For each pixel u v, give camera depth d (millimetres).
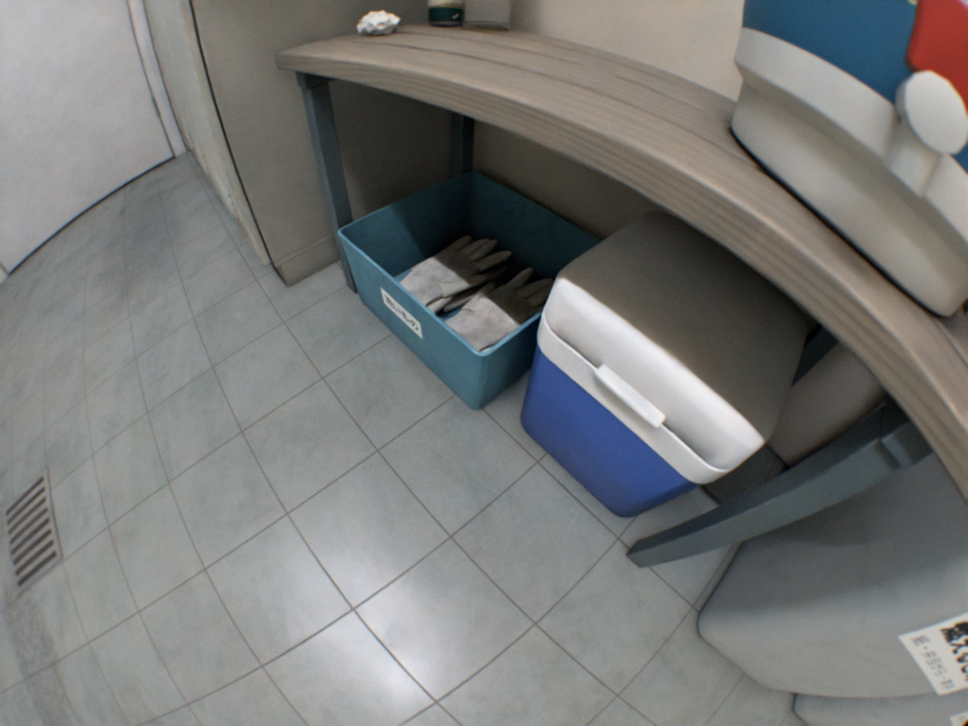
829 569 187
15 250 780
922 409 77
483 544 422
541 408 434
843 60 66
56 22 393
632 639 340
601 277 308
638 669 315
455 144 607
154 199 951
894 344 84
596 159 165
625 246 336
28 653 184
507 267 704
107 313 645
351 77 272
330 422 516
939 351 78
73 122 729
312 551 408
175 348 588
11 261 782
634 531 425
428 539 425
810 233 115
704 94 254
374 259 624
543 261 643
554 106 169
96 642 264
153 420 500
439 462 486
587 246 551
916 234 77
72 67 581
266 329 615
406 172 685
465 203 689
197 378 552
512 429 515
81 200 944
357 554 410
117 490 420
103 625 286
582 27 364
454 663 334
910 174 51
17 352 570
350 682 312
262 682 297
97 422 486
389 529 431
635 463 341
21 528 327
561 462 473
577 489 463
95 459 444
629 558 401
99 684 219
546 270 649
